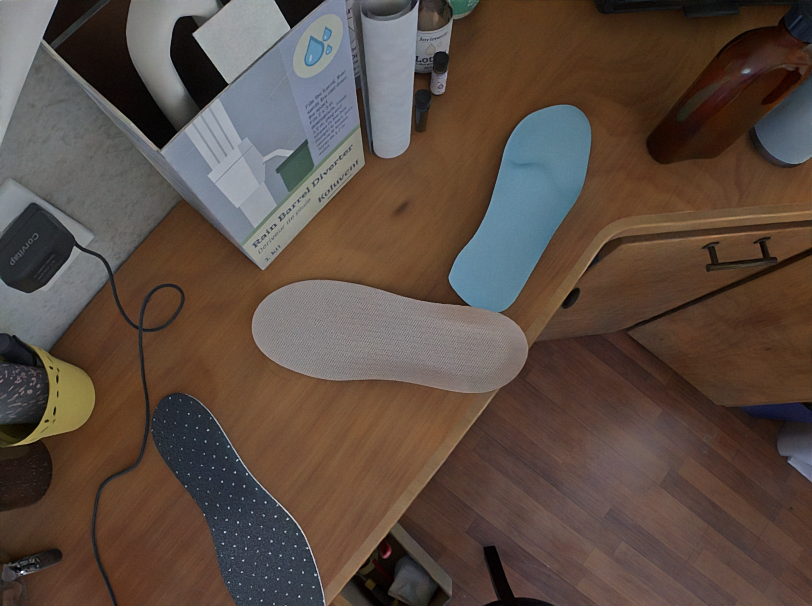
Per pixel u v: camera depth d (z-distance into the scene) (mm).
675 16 567
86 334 477
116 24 308
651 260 646
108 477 446
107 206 427
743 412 1450
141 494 443
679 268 710
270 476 448
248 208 387
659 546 1363
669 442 1432
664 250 604
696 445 1429
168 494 443
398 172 516
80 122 346
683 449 1427
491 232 493
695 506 1388
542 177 504
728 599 1322
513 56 549
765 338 955
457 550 1369
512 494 1403
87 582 423
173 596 422
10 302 393
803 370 940
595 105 535
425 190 511
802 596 1315
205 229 502
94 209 416
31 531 433
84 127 352
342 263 494
